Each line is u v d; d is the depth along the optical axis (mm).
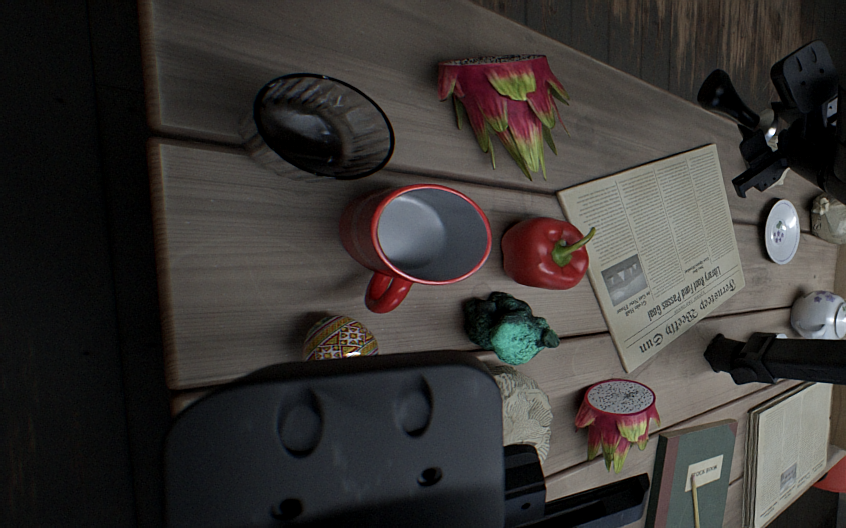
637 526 672
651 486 685
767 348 675
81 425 701
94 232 692
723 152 742
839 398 1244
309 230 342
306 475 76
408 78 382
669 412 703
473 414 92
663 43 1588
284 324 337
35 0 632
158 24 276
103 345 709
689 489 733
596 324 571
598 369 581
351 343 338
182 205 291
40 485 677
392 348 394
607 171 559
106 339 711
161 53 278
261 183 319
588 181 538
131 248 721
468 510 91
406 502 85
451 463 89
